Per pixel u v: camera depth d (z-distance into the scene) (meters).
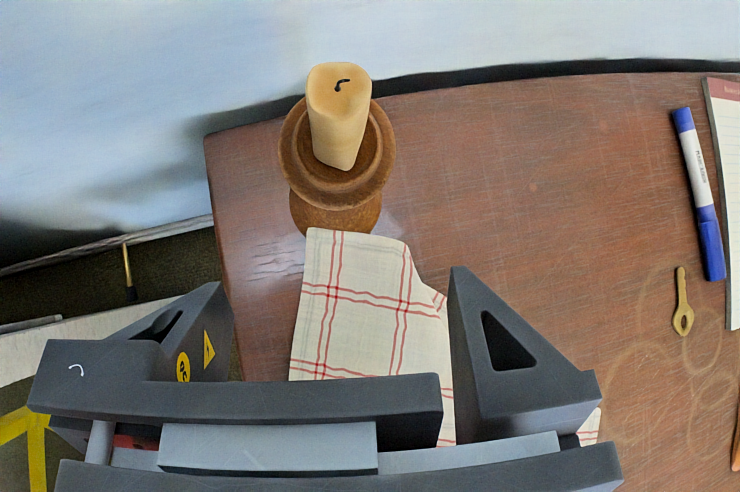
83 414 0.076
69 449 0.770
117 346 0.085
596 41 0.280
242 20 0.190
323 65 0.099
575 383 0.100
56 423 0.083
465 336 0.113
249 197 0.285
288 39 0.220
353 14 0.208
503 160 0.294
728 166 0.299
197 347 0.107
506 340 0.115
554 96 0.297
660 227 0.301
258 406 0.076
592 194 0.298
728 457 0.305
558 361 0.105
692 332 0.302
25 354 0.308
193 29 0.185
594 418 0.293
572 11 0.230
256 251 0.285
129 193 0.455
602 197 0.298
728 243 0.299
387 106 0.290
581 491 0.063
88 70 0.187
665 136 0.303
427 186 0.291
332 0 0.191
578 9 0.227
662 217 0.302
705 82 0.302
